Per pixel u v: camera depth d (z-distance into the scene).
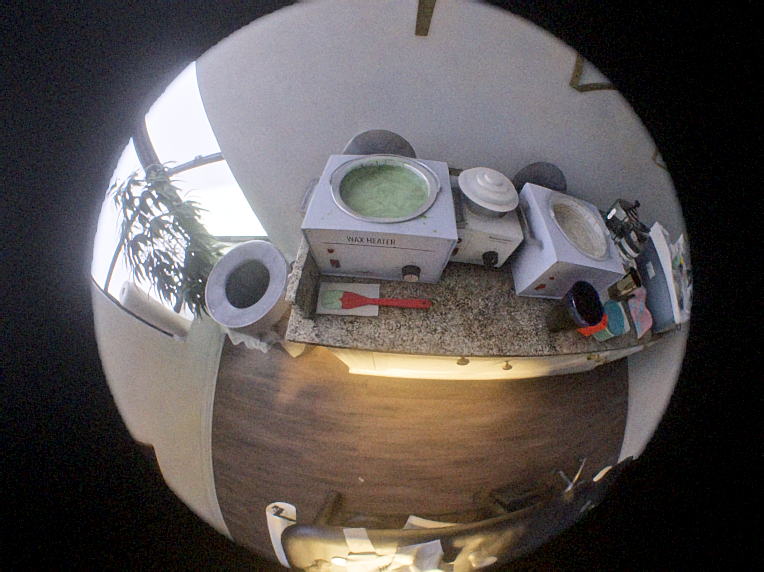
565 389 1.221
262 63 0.296
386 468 1.025
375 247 0.395
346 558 0.333
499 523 0.426
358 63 0.341
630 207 0.347
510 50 0.252
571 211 0.456
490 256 0.463
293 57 0.304
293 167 0.621
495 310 0.478
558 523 0.337
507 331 0.458
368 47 0.302
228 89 0.335
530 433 1.103
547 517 0.376
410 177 0.445
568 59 0.191
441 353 0.435
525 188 0.444
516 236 0.417
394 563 0.319
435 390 1.234
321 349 1.309
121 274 0.520
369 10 0.201
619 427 1.010
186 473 0.601
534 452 1.041
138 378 0.516
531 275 0.429
